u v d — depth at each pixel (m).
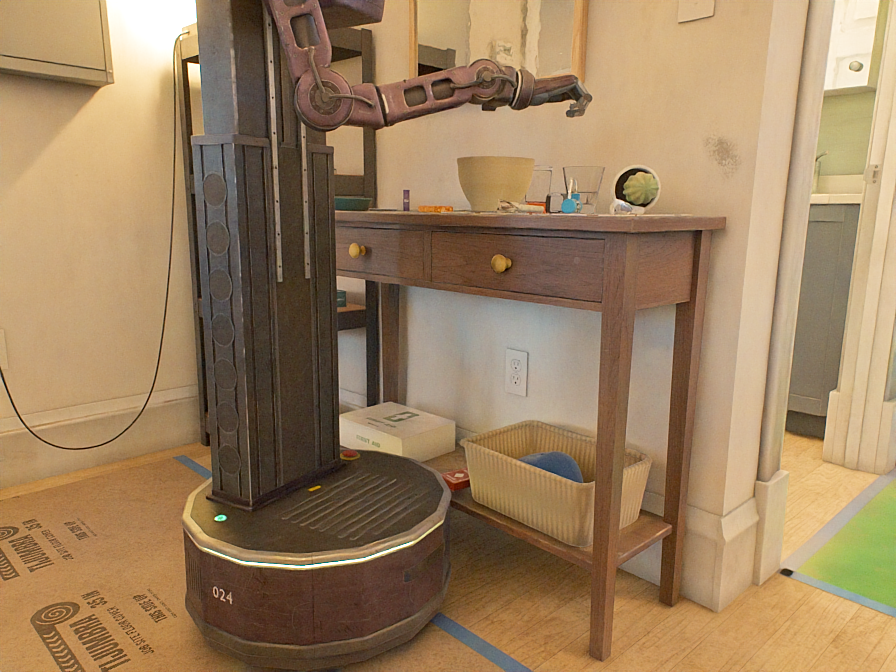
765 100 1.251
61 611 1.401
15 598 1.448
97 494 1.952
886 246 2.066
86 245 2.061
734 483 1.415
